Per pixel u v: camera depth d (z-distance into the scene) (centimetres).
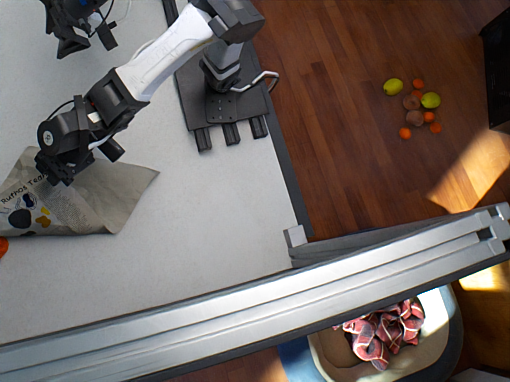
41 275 89.3
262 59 214.3
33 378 31.8
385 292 36.5
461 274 37.7
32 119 105.8
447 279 37.4
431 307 154.4
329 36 224.3
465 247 39.5
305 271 37.0
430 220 51.3
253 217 99.7
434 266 37.9
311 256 85.9
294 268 92.6
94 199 97.3
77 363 32.6
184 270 92.7
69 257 91.7
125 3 124.6
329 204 183.0
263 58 214.6
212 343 33.5
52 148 71.3
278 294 35.8
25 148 102.2
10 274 88.7
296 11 229.8
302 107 203.9
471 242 40.0
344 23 229.1
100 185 97.5
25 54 114.0
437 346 147.3
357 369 144.5
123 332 33.3
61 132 70.3
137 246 94.2
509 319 140.3
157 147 105.7
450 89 215.8
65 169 79.1
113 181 97.3
